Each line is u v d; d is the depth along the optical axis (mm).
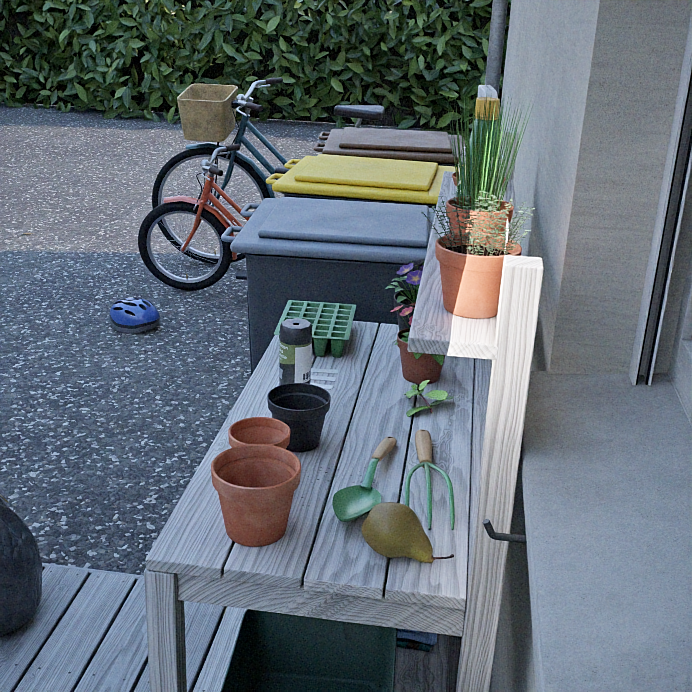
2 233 5739
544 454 1160
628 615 865
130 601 2524
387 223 2488
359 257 2314
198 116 4756
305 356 1753
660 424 1212
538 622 865
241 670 1745
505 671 1643
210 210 4645
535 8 2645
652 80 1211
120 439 3371
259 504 1292
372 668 1838
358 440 1646
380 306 2383
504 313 1088
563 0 1731
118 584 2590
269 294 2399
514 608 1583
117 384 3799
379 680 1829
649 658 810
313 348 2028
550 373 1385
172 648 1354
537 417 1256
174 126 9553
